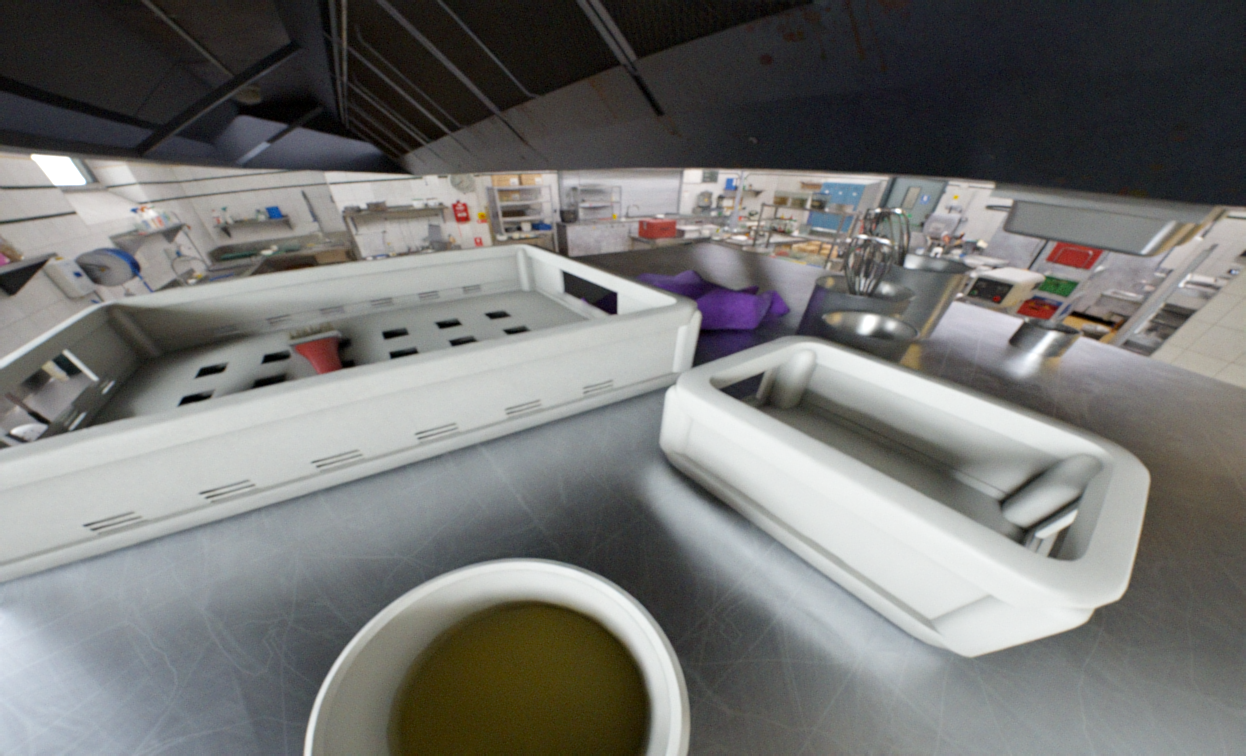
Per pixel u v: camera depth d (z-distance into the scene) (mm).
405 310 400
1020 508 149
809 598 136
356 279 366
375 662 91
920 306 309
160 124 1319
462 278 419
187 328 318
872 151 317
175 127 1004
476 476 194
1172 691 96
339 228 5507
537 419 225
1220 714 90
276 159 2194
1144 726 89
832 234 3409
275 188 4802
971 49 188
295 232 5264
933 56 205
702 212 8044
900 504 105
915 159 298
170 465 140
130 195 3332
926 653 115
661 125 460
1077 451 131
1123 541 89
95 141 896
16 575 127
